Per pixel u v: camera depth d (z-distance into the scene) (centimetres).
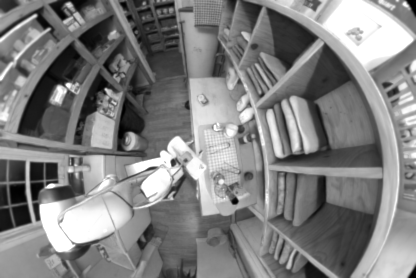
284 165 18.3
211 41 75.6
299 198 13.4
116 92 93.2
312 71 8.3
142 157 157.8
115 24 41.0
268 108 28.4
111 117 85.2
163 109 176.5
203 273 51.7
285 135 20.5
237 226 122.0
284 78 13.7
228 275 43.9
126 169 68.8
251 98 29.9
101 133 63.7
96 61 40.7
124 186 21.8
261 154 61.2
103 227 8.9
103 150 64.1
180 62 208.0
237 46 30.5
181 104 178.6
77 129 50.3
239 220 134.1
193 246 120.9
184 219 135.8
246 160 70.2
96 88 97.9
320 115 17.1
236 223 132.8
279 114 21.4
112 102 79.5
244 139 61.0
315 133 14.7
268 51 20.8
